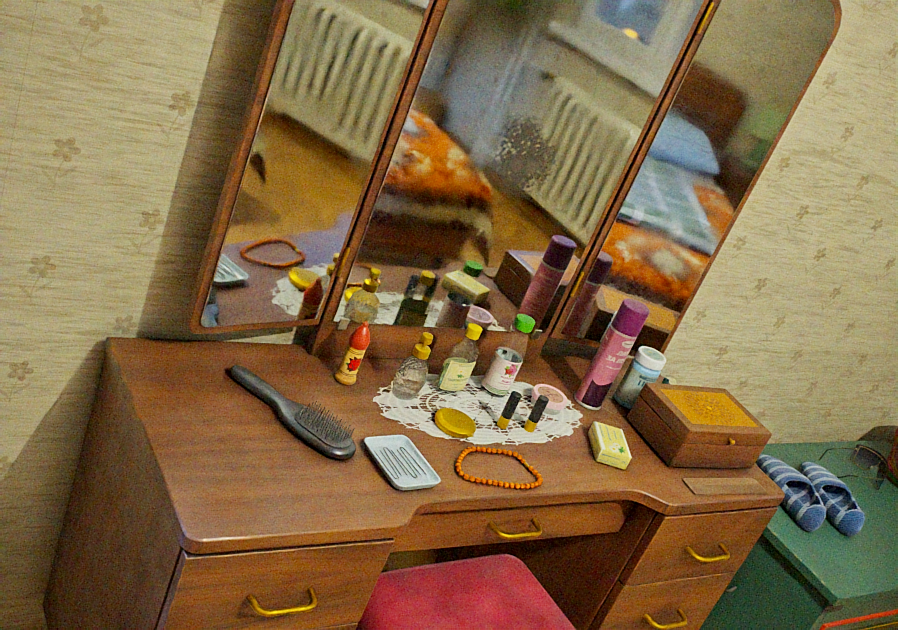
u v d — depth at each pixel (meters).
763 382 2.374
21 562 1.656
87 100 1.277
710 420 1.721
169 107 1.331
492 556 1.773
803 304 2.266
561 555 1.815
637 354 1.818
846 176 2.074
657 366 1.803
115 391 1.426
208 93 1.345
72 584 1.556
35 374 1.467
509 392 1.738
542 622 1.642
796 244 2.128
